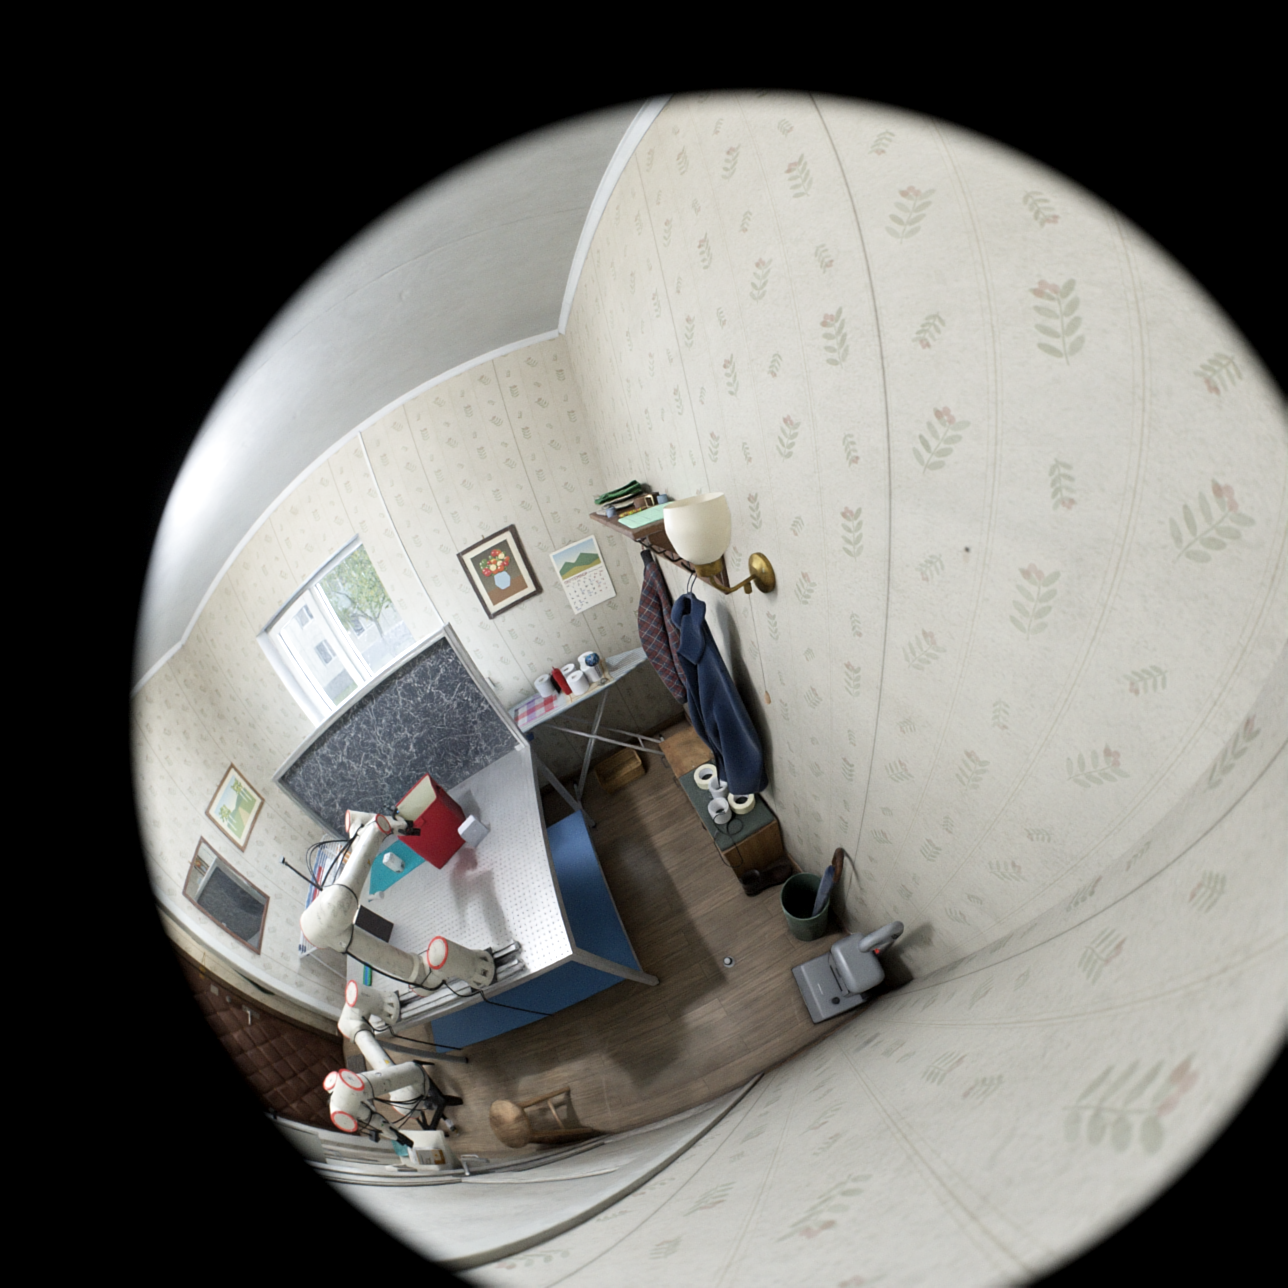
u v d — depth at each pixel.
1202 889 0.078
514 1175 0.277
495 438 1.203
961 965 0.598
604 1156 0.494
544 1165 0.436
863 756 0.716
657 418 0.746
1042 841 0.364
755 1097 0.653
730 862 1.691
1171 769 0.178
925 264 0.124
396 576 1.259
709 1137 0.397
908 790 0.620
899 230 0.103
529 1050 1.217
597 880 1.766
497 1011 1.206
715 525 0.548
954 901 0.618
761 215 0.156
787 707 0.958
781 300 0.264
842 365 0.284
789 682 0.871
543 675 2.015
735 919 1.743
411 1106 0.332
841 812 0.961
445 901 1.084
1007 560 0.273
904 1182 0.077
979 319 0.138
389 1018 0.599
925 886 0.706
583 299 0.649
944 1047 0.256
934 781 0.539
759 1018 1.351
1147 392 0.071
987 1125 0.087
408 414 0.823
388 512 1.050
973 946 0.607
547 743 2.394
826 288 0.213
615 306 0.545
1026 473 0.207
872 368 0.259
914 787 0.598
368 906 1.038
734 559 0.804
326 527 0.822
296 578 0.799
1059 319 0.086
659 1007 1.431
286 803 1.094
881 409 0.289
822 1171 0.134
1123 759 0.230
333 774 1.058
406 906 1.057
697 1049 1.262
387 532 1.105
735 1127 0.407
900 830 0.709
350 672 1.343
